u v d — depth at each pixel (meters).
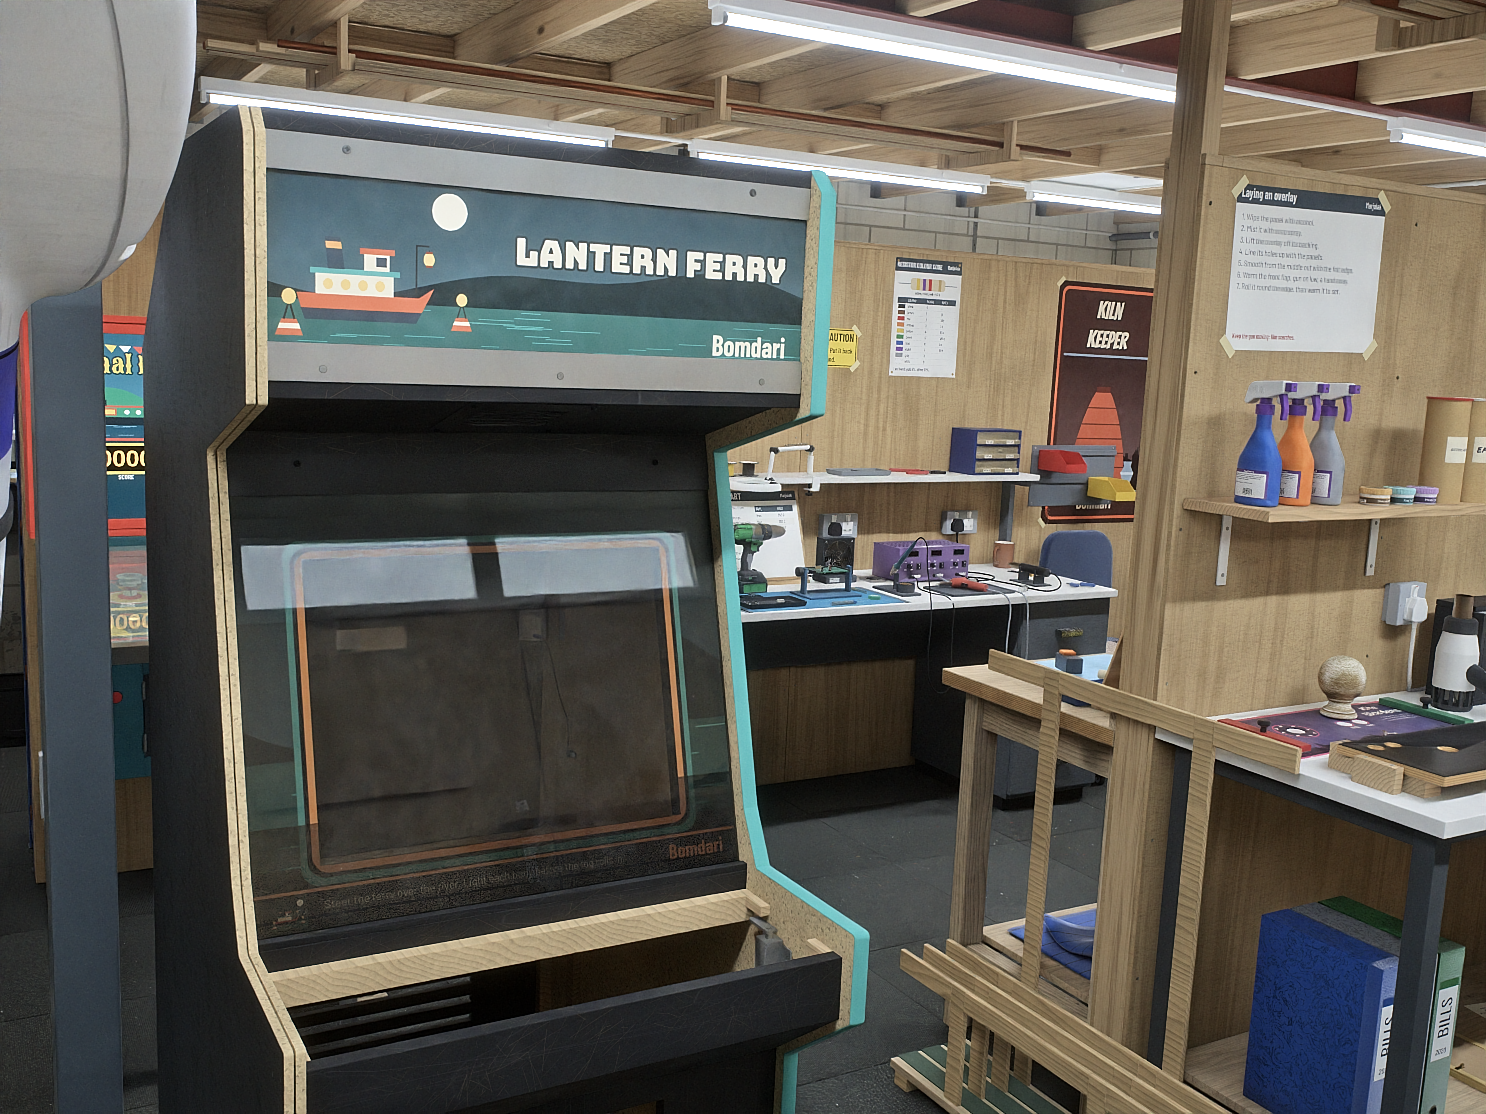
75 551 1.756
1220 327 2.579
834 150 5.876
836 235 7.555
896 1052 3.180
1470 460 2.748
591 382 1.334
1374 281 2.769
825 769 5.185
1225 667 2.729
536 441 1.535
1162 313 2.598
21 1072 2.934
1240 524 2.687
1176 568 2.619
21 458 3.727
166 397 1.575
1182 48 2.532
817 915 1.465
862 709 5.227
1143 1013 2.767
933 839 4.585
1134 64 3.876
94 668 1.788
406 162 1.216
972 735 3.194
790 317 1.436
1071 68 3.796
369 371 1.228
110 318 3.502
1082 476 5.586
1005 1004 2.818
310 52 3.832
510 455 1.516
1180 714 2.549
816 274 1.420
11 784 4.722
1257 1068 2.602
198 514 1.406
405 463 1.458
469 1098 1.240
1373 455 2.851
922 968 2.954
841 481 4.817
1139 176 6.270
